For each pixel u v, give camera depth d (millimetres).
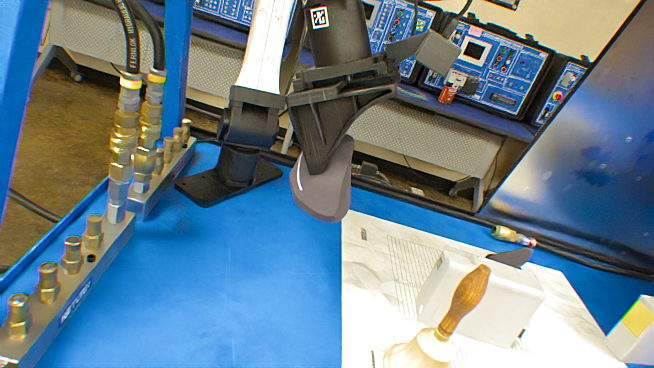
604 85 657
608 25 2820
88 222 430
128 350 396
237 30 2572
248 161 674
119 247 491
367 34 409
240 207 659
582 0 2758
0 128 288
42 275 358
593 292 775
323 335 488
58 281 377
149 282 475
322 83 420
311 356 457
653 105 669
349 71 392
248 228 619
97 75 3084
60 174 2072
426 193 3258
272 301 509
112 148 444
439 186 3393
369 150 3281
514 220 866
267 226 638
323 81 419
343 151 424
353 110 402
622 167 752
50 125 2424
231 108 628
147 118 505
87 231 435
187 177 665
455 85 2656
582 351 611
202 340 432
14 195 606
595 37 2857
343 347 482
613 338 631
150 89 493
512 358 552
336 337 492
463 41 2615
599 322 693
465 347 543
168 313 447
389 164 3323
